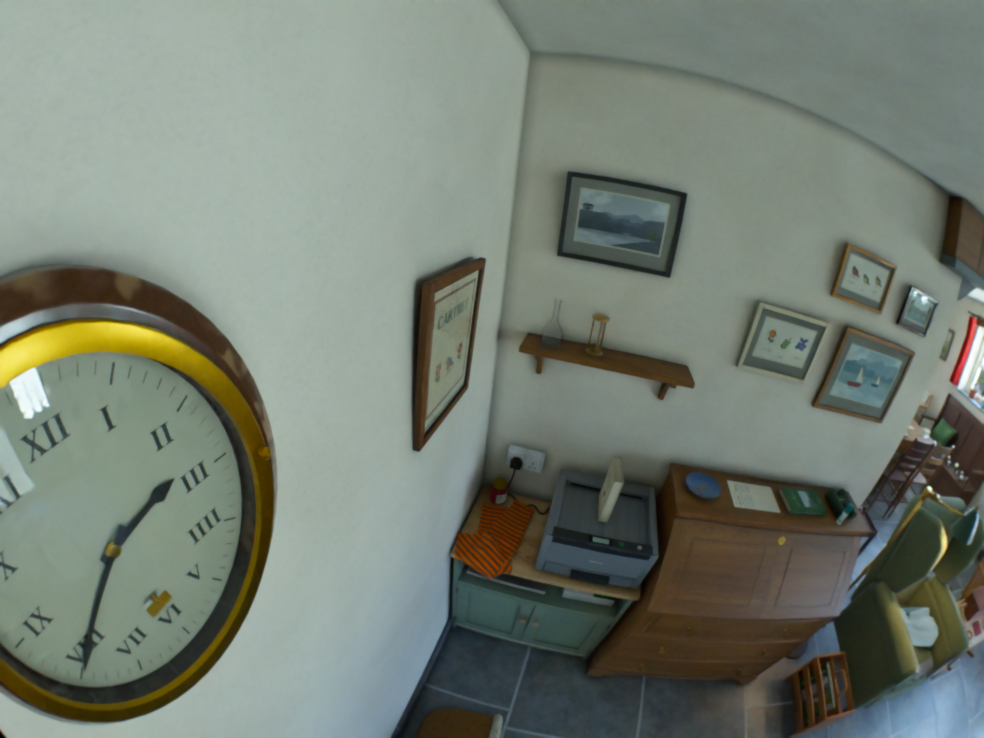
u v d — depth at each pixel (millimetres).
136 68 111
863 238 799
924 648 587
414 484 812
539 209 1113
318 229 364
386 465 655
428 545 1007
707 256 1018
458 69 545
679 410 1240
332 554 507
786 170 825
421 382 688
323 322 413
